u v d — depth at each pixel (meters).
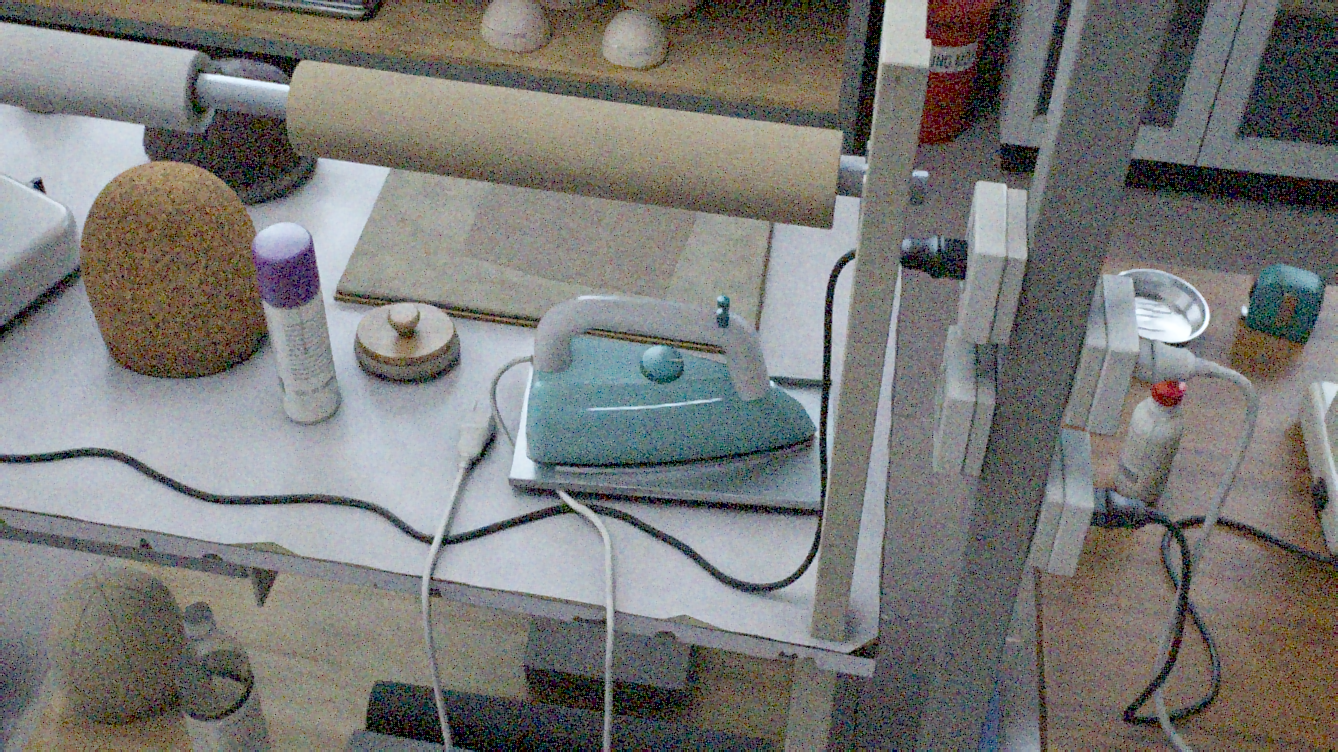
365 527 1.294
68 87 1.192
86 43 1.197
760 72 3.060
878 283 0.977
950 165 3.141
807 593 1.247
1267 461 1.487
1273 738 1.264
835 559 1.152
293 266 1.269
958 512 2.455
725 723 1.953
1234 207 3.042
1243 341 1.610
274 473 1.338
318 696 1.979
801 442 1.341
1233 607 1.359
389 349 1.410
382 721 1.886
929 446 2.561
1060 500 1.074
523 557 1.271
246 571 1.460
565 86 3.078
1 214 1.491
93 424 1.380
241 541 1.283
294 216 1.602
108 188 1.368
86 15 3.221
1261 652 1.325
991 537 1.123
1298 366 1.584
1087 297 0.969
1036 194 0.950
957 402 1.031
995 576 1.149
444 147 1.145
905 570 2.367
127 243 1.342
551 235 1.561
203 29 3.179
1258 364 1.585
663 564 1.267
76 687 1.903
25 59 1.194
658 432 1.300
